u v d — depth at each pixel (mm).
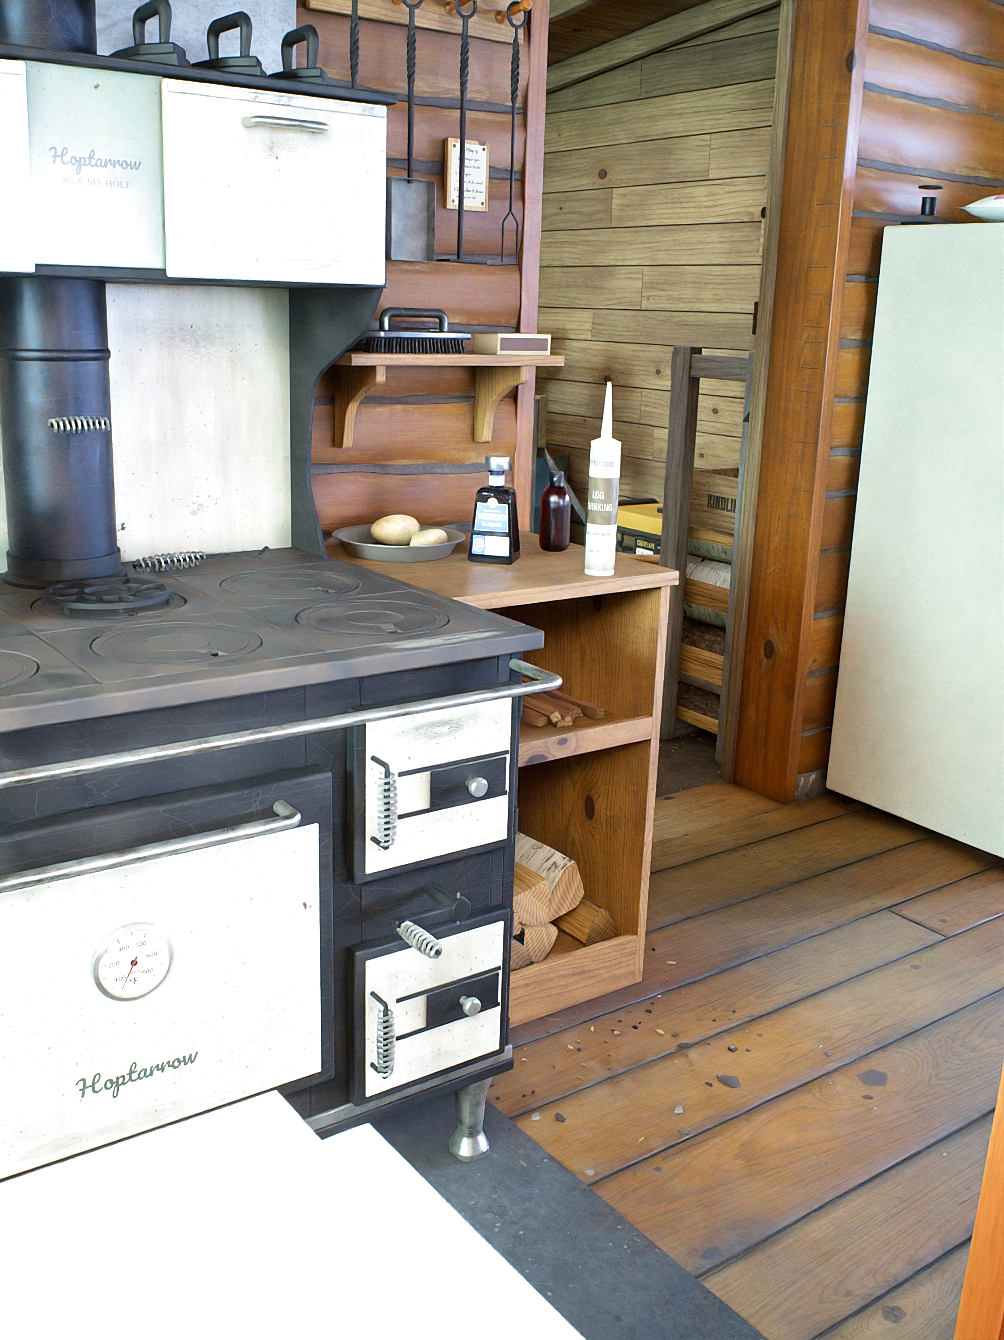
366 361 2075
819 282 2944
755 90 4462
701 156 4715
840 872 2882
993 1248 1201
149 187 1584
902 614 3036
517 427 2493
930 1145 1926
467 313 2370
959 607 2904
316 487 2274
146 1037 1420
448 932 1665
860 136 2851
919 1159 1888
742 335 4678
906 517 2988
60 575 1780
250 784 1435
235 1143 666
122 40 1864
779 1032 2222
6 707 1262
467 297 2358
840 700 3227
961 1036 2224
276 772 1482
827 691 3266
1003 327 2714
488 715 1610
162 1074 1444
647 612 2198
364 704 1531
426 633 1604
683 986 2366
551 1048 2153
